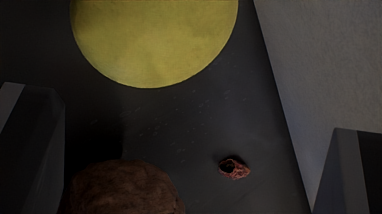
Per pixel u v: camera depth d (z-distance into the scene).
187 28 0.340
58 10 0.396
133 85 0.364
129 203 0.472
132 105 0.491
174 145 0.553
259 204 0.707
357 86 0.357
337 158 0.120
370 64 0.321
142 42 0.338
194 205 0.641
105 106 0.477
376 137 0.124
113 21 0.336
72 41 0.418
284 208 0.744
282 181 0.695
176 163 0.574
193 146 0.568
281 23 0.420
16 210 0.104
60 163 0.130
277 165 0.664
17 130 0.116
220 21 0.351
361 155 0.120
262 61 0.529
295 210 0.762
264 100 0.570
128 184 0.480
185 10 0.336
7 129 0.116
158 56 0.343
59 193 0.133
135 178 0.487
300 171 0.663
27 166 0.111
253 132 0.598
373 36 0.298
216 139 0.577
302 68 0.436
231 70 0.518
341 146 0.121
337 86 0.390
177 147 0.558
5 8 0.377
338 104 0.409
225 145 0.591
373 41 0.301
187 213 0.646
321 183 0.132
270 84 0.557
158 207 0.478
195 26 0.341
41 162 0.114
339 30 0.333
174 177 0.589
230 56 0.505
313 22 0.362
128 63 0.346
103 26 0.339
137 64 0.346
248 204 0.695
